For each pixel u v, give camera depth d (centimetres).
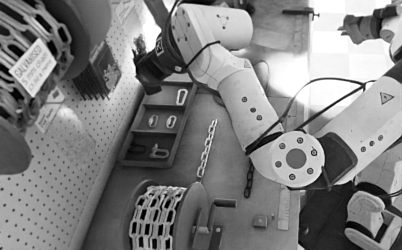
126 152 104.3
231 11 50.6
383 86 45.6
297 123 110.7
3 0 38.8
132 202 69.8
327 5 304.0
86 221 89.8
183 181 98.3
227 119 112.5
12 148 37.8
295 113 113.2
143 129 110.0
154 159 102.7
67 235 81.2
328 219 160.9
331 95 236.1
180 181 98.4
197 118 113.0
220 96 51.5
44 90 45.1
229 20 49.5
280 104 116.0
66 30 45.8
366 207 117.8
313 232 154.7
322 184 42.9
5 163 41.5
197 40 45.0
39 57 40.7
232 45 52.5
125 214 67.2
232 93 46.8
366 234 140.7
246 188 96.4
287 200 93.6
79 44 49.1
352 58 259.1
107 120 98.2
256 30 141.8
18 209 64.4
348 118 45.2
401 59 47.9
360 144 44.2
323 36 276.5
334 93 237.2
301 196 188.9
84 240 88.0
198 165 101.6
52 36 44.6
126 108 108.9
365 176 112.8
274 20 145.8
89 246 86.9
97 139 93.6
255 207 92.7
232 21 49.9
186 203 70.4
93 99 90.4
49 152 73.6
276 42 136.6
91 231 89.5
